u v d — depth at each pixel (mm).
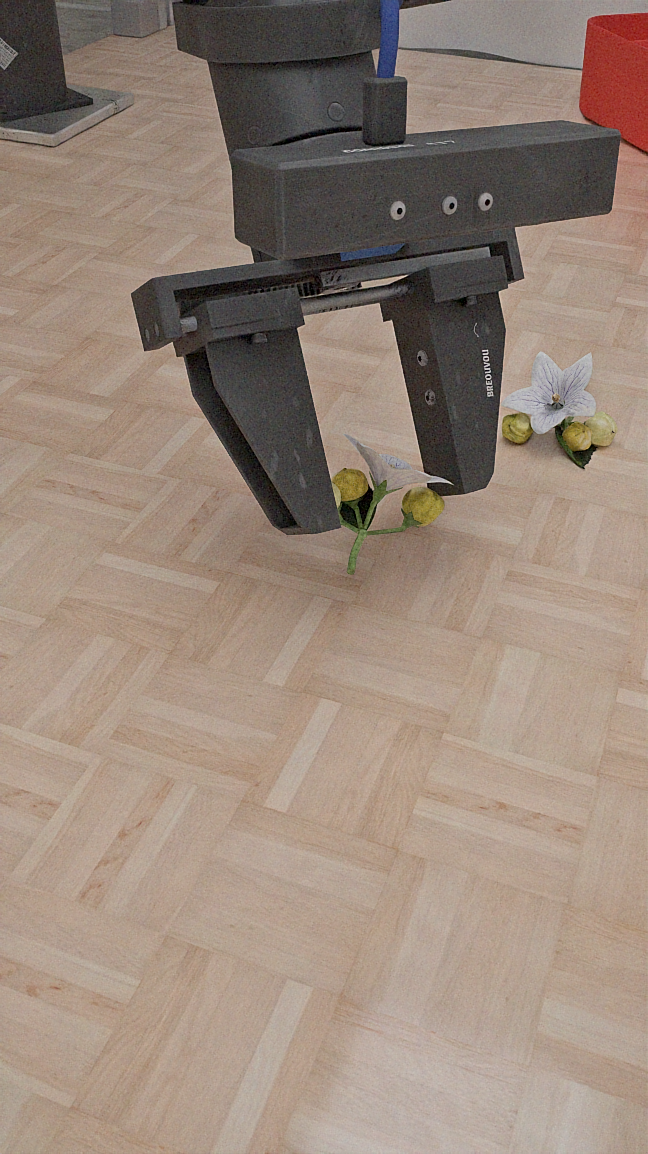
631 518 496
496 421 418
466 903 335
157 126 932
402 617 439
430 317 404
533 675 414
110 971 314
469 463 412
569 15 1089
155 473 516
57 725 389
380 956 320
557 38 1105
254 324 365
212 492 505
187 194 806
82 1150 275
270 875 341
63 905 331
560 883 341
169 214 774
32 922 326
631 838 356
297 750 382
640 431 556
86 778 370
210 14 367
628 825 360
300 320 373
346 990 311
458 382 410
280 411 377
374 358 612
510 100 1018
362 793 368
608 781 374
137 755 379
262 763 377
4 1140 277
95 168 846
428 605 445
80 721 390
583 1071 294
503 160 327
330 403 571
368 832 355
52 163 852
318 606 443
